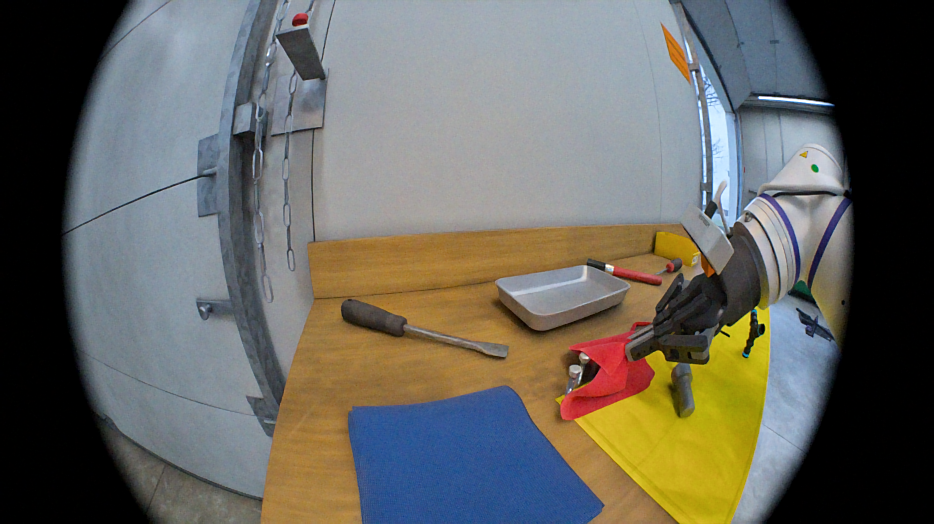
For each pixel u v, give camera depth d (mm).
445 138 504
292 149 405
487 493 129
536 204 603
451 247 518
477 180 544
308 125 402
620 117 658
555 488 123
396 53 431
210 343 340
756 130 1854
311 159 424
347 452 159
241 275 342
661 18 705
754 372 120
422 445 170
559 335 351
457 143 514
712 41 895
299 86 374
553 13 513
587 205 661
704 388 160
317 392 223
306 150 417
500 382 266
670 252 695
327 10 347
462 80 488
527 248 578
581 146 619
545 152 585
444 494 128
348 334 347
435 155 505
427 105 478
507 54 504
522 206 591
